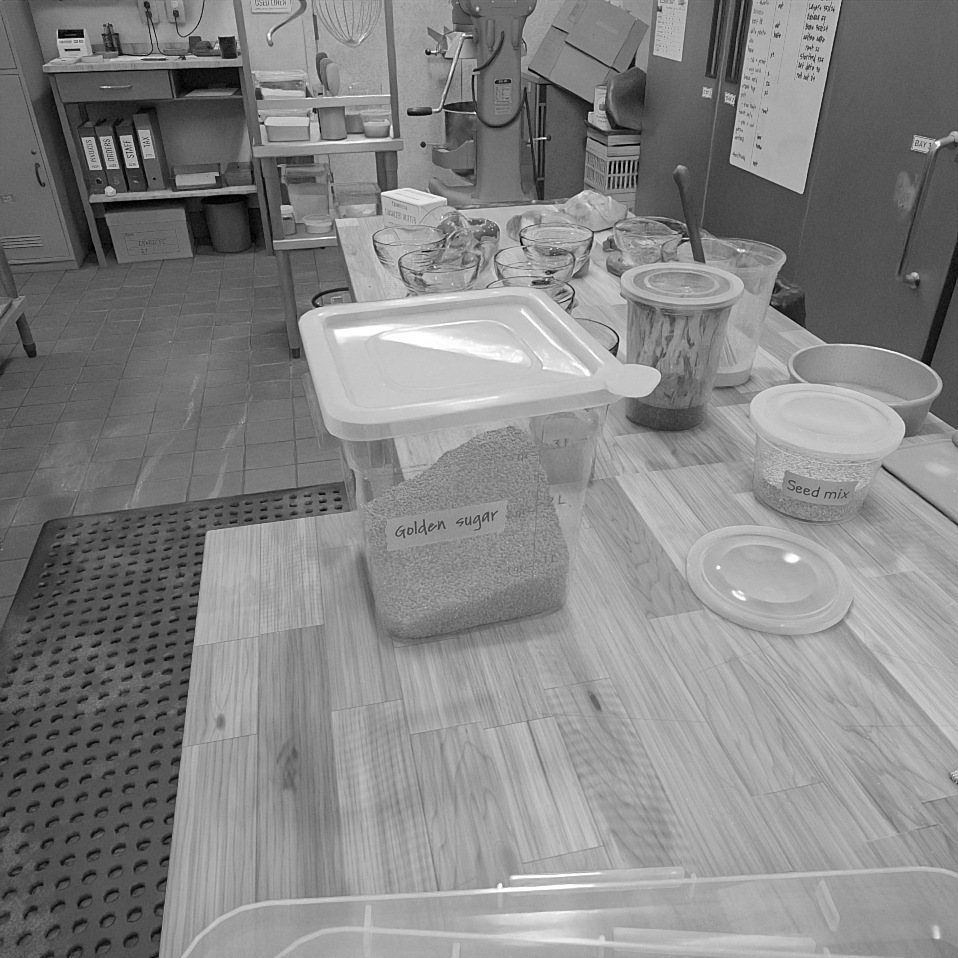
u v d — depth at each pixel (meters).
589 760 0.473
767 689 0.518
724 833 0.432
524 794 0.454
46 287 3.959
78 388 2.992
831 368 0.925
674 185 3.369
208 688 0.523
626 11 4.016
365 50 4.365
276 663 0.542
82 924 1.305
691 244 0.916
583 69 3.865
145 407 2.856
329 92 2.771
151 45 4.124
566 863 0.419
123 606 1.960
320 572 0.623
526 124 4.130
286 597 0.599
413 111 3.392
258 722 0.499
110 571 2.054
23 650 1.817
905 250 1.999
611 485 0.724
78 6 3.986
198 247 4.508
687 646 0.551
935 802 0.447
